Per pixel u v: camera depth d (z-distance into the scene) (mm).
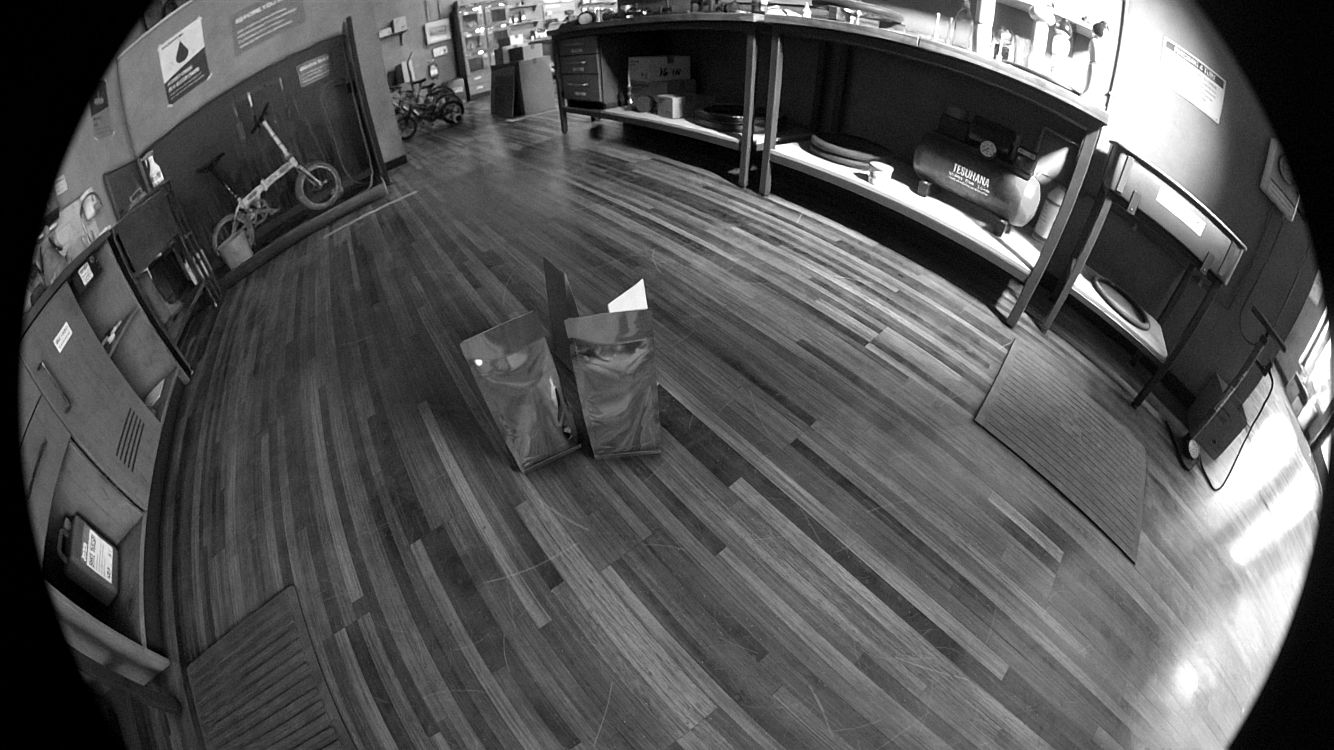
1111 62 596
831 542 741
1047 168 1135
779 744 502
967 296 1311
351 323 1234
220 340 1257
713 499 811
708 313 1197
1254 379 514
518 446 784
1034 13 591
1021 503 758
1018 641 553
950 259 1495
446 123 3995
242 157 1653
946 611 624
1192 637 369
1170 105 468
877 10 973
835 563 712
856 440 898
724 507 799
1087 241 887
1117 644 470
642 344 707
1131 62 513
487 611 650
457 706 525
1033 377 1026
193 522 657
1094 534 669
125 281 599
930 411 950
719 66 2141
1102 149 868
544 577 701
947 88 1288
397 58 4348
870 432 912
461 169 2359
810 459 868
